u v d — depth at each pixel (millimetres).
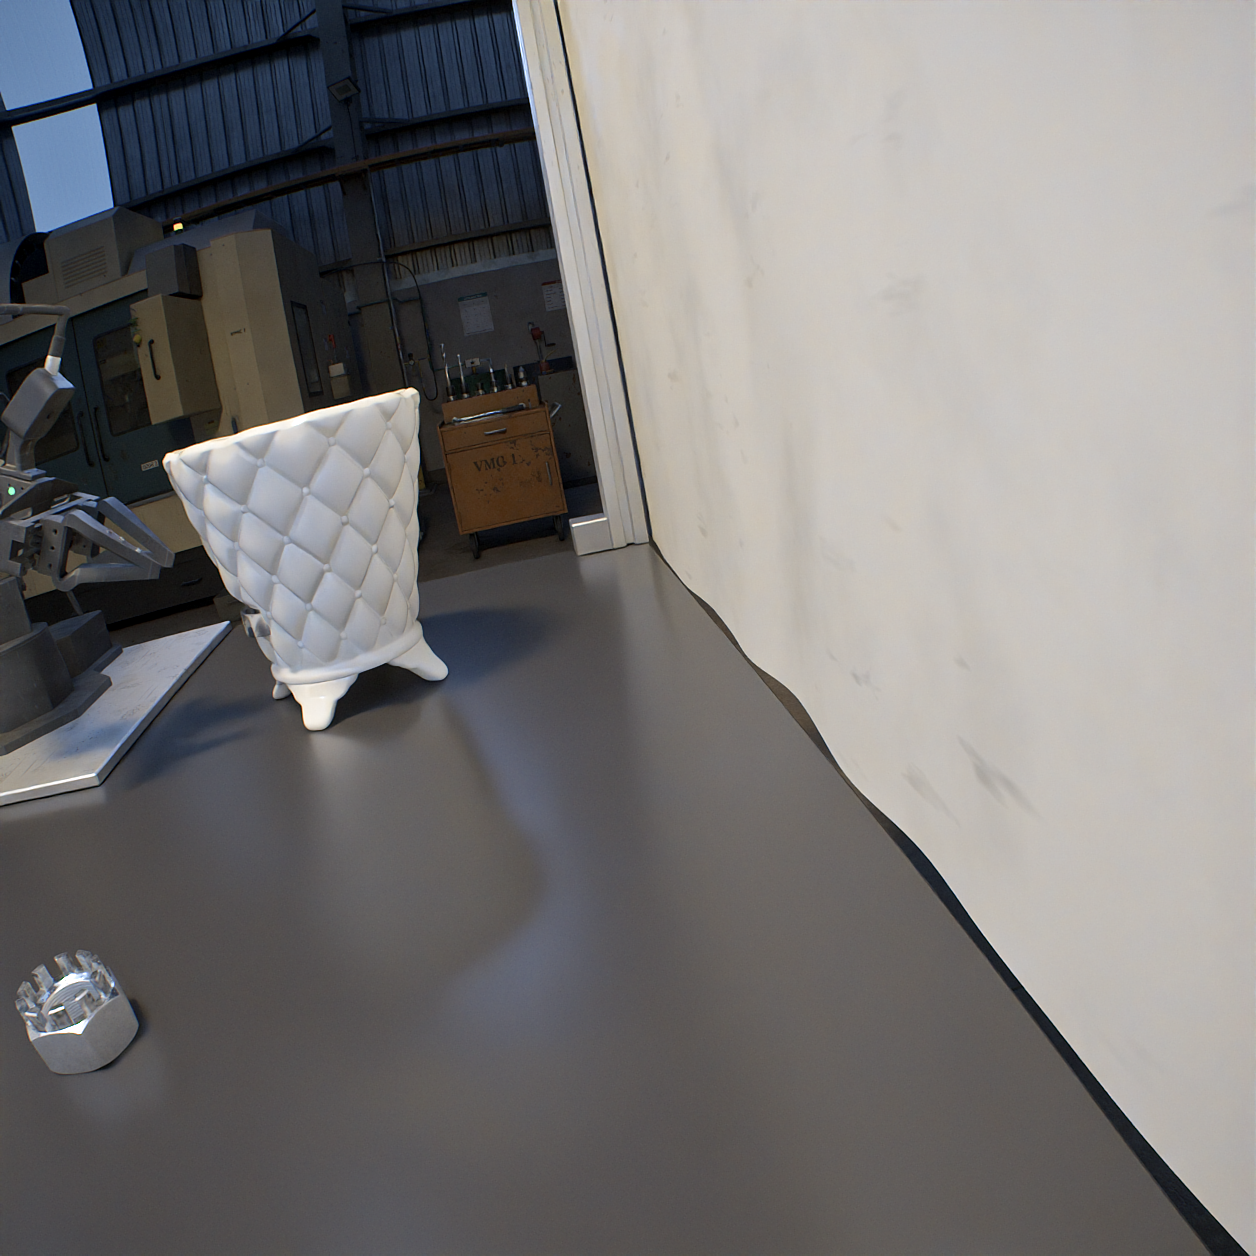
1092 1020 213
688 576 741
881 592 331
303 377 4796
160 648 849
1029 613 222
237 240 4134
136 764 574
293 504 516
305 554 539
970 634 263
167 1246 195
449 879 384
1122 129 129
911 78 197
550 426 4589
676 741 481
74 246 4288
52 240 4237
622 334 827
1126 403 159
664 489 764
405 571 602
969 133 181
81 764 562
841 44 230
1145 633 171
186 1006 310
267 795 495
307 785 500
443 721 561
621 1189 214
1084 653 199
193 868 421
